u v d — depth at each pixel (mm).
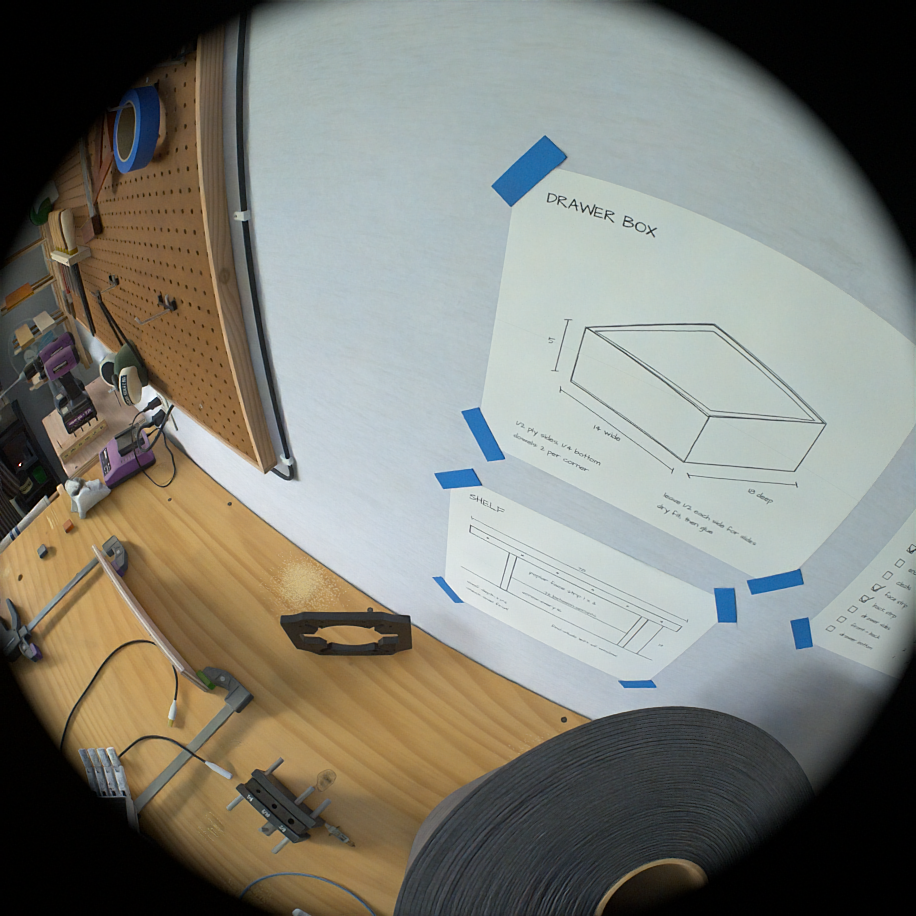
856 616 229
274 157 287
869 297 137
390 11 165
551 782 207
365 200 276
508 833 181
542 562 407
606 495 319
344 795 466
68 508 744
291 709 553
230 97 261
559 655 501
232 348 449
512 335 283
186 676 491
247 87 248
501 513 397
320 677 599
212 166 306
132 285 539
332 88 223
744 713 377
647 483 291
